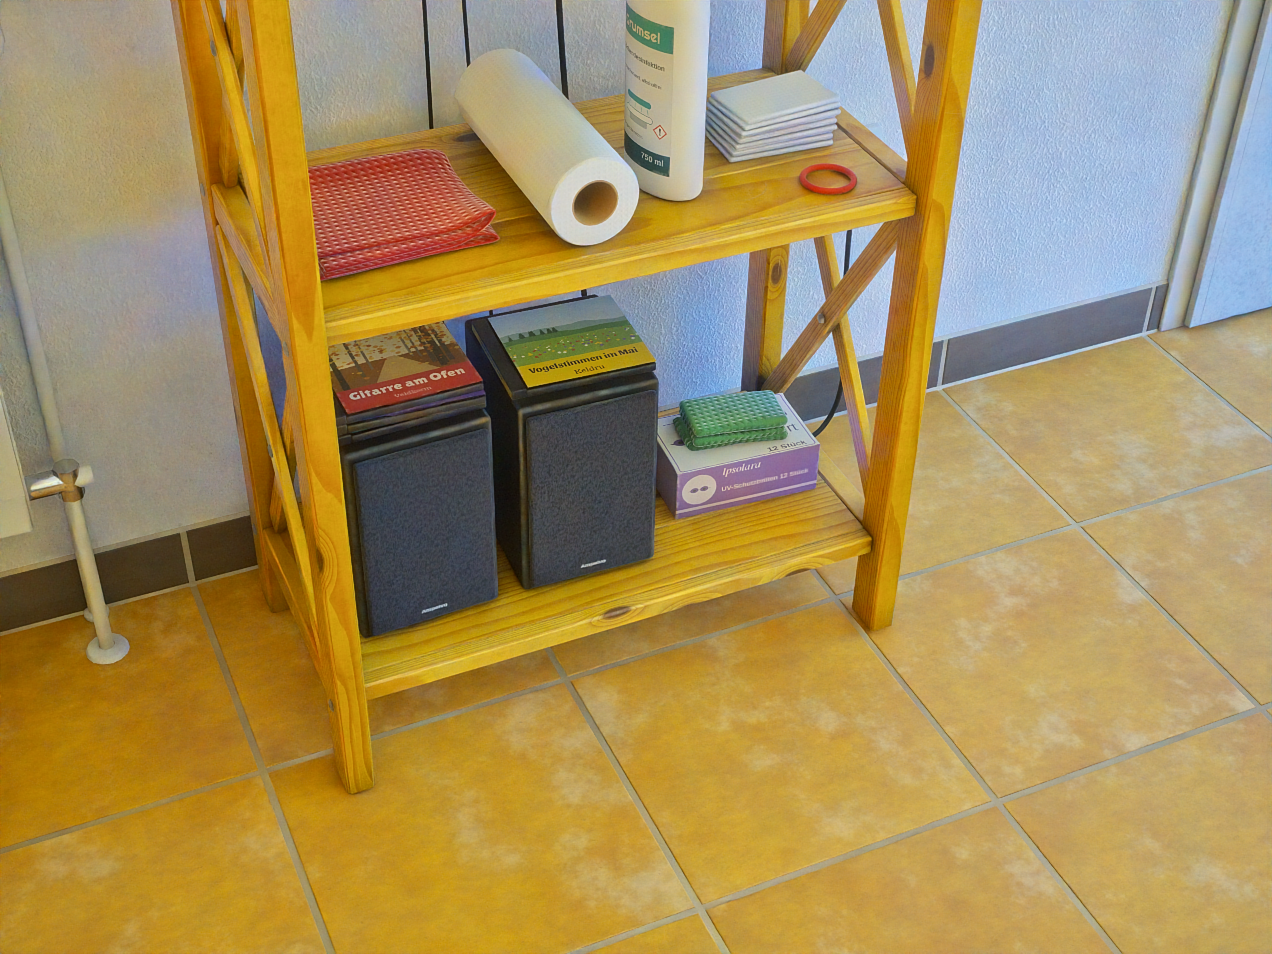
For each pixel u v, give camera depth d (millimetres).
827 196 1554
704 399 1831
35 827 1637
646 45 1467
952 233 2084
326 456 1429
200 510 1861
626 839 1636
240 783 1683
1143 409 2191
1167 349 2298
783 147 1612
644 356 1644
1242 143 2162
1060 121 2053
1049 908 1583
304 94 1638
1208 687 1807
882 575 1814
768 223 1514
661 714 1764
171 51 1562
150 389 1751
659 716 1761
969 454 2113
